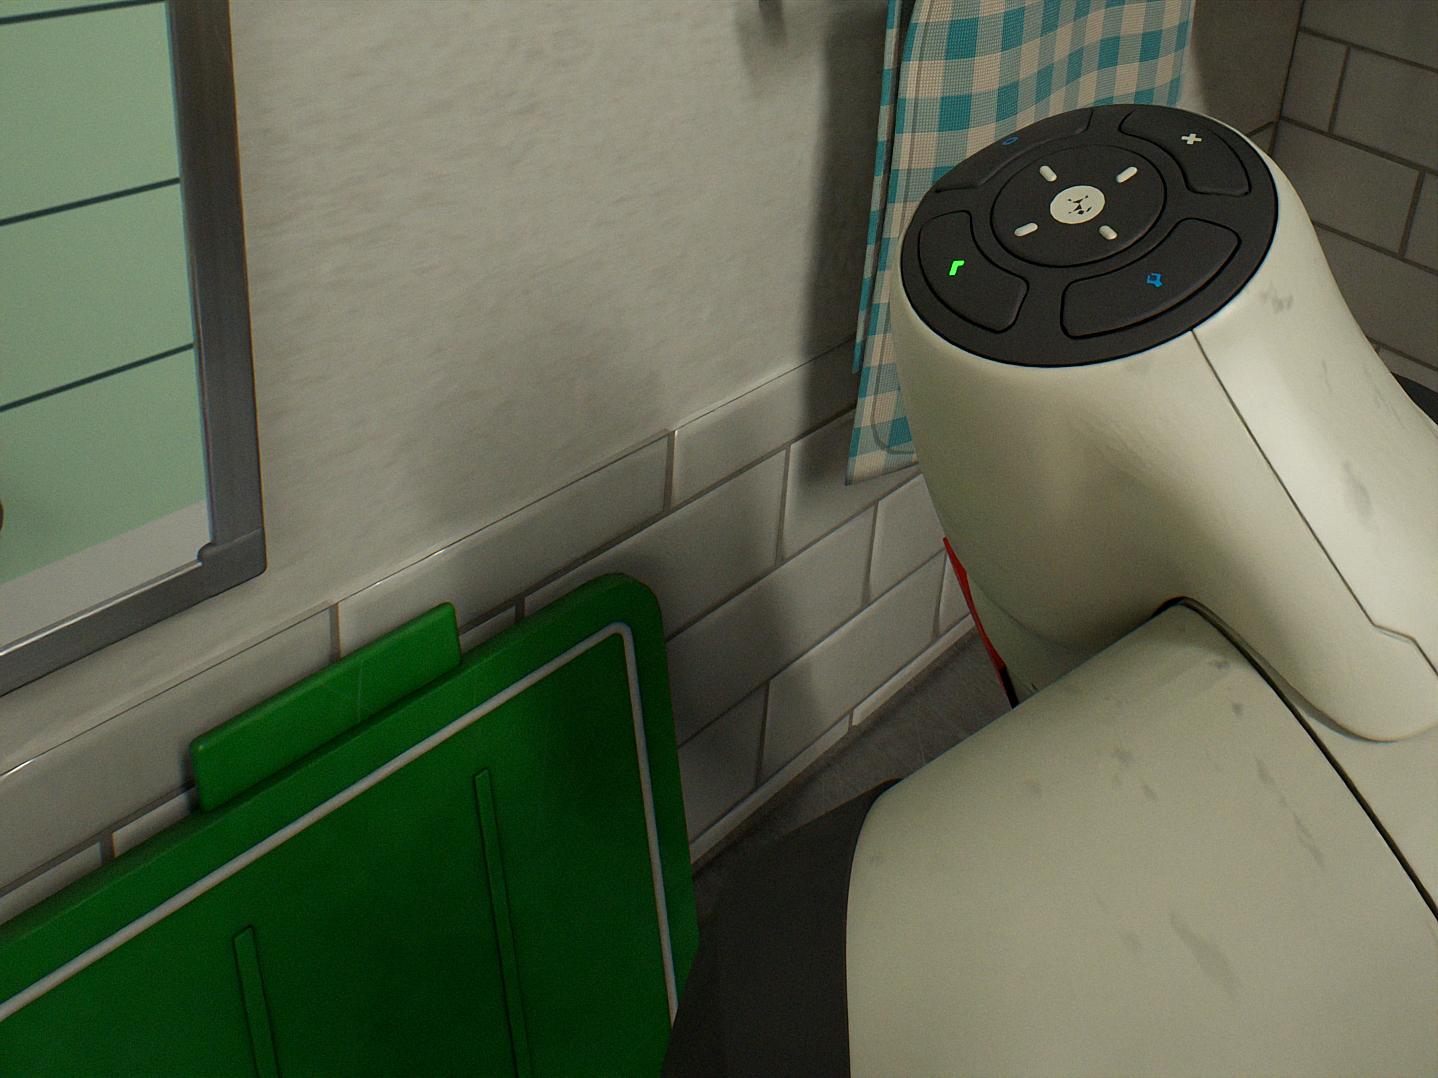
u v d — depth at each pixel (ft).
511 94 1.462
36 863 1.271
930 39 1.703
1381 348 3.229
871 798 0.672
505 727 1.539
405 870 1.448
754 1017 0.550
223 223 1.186
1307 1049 0.510
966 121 1.778
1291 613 0.602
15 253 1.066
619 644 1.662
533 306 1.579
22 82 1.033
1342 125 3.195
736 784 2.219
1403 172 3.112
